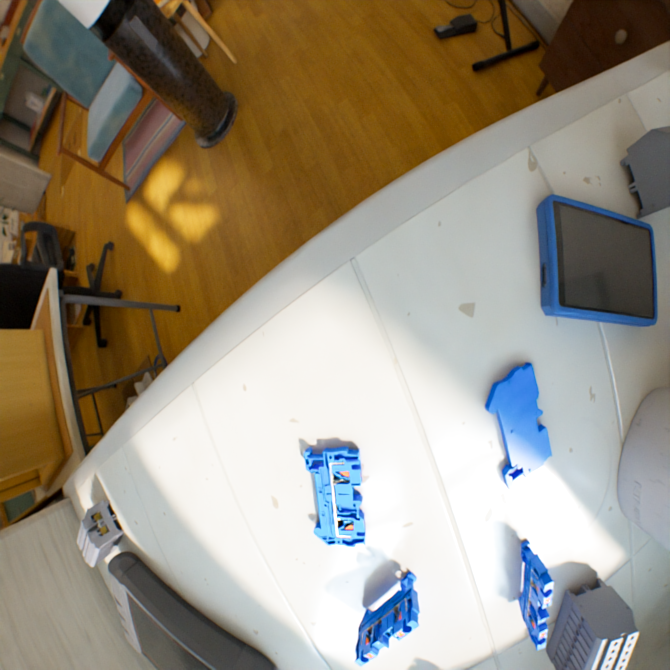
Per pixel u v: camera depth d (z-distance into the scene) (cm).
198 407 16.8
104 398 137.2
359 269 14.3
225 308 110.3
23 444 34.2
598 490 10.7
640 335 9.9
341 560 14.6
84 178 150.7
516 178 12.1
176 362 17.3
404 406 13.8
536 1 65.0
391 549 13.9
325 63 99.2
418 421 13.7
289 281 15.2
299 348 15.0
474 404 12.9
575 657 8.1
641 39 26.4
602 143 10.2
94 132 86.7
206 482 16.8
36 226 75.9
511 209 12.2
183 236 116.5
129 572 17.2
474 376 12.9
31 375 41.2
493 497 12.6
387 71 93.1
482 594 12.5
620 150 9.8
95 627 18.3
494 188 12.4
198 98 88.2
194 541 17.4
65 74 69.0
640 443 8.9
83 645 15.7
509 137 12.1
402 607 11.7
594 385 11.0
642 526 7.9
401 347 13.8
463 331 13.1
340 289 14.5
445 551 13.2
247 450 15.9
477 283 12.8
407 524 13.7
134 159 128.9
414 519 13.6
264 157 105.9
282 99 104.0
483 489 12.8
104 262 127.0
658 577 8.5
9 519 54.6
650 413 8.8
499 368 12.6
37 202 187.2
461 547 13.1
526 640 11.5
